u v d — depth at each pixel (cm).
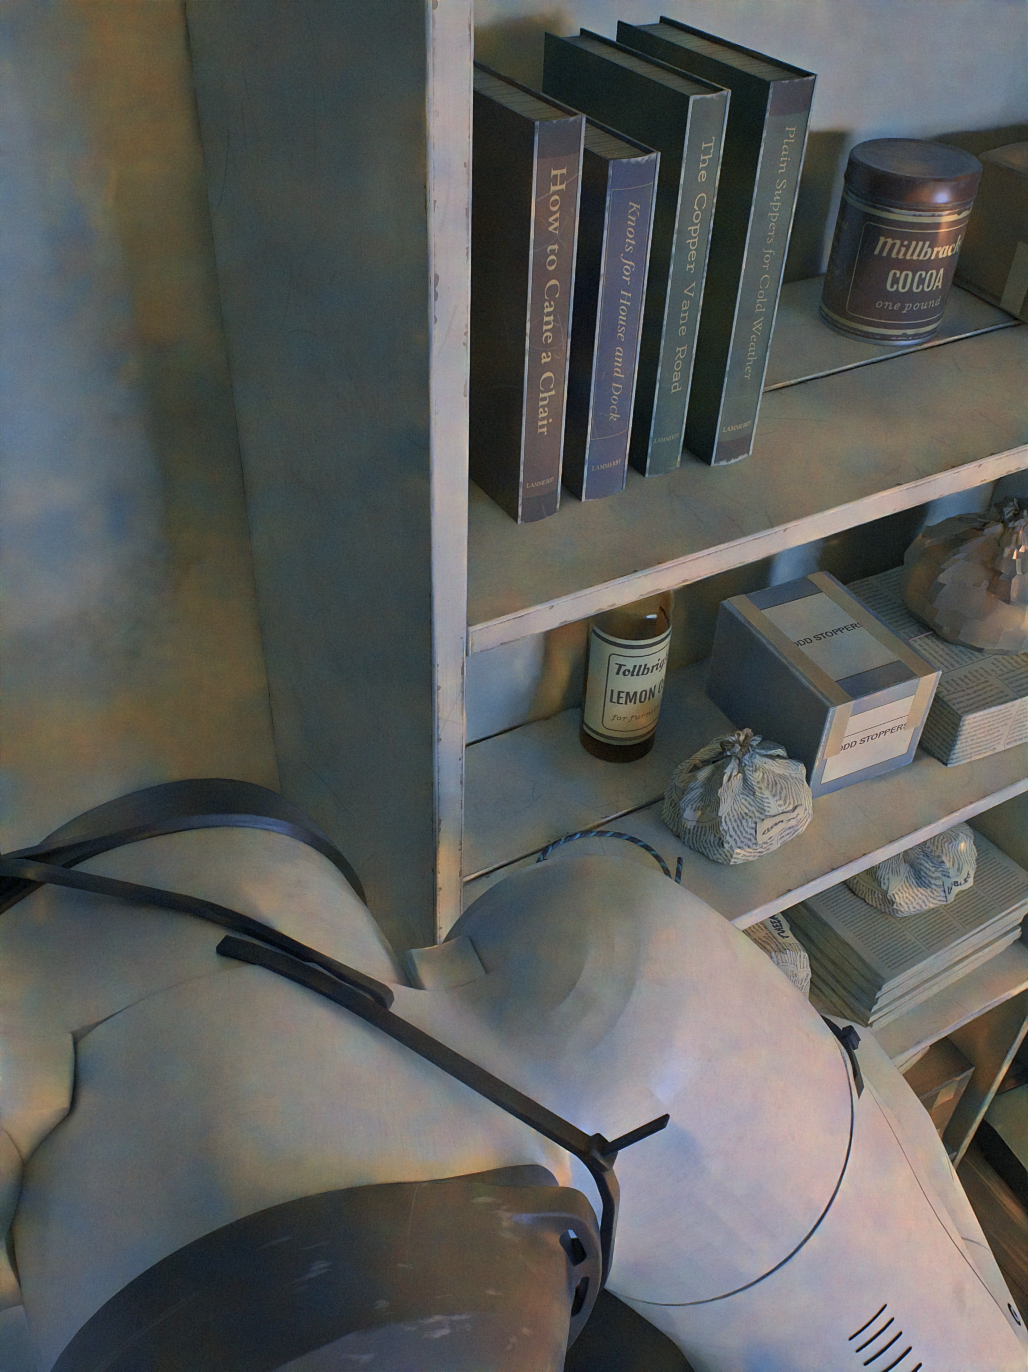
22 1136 27.0
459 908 77.2
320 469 69.5
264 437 76.9
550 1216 26.8
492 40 75.8
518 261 62.1
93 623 85.1
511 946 32.9
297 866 34.2
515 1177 27.5
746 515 72.8
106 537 81.8
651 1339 82.1
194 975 29.2
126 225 70.9
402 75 47.2
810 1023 36.4
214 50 63.8
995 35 96.4
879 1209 38.2
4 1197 26.5
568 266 62.6
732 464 77.3
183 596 87.6
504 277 63.8
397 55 47.1
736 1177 32.8
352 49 50.2
